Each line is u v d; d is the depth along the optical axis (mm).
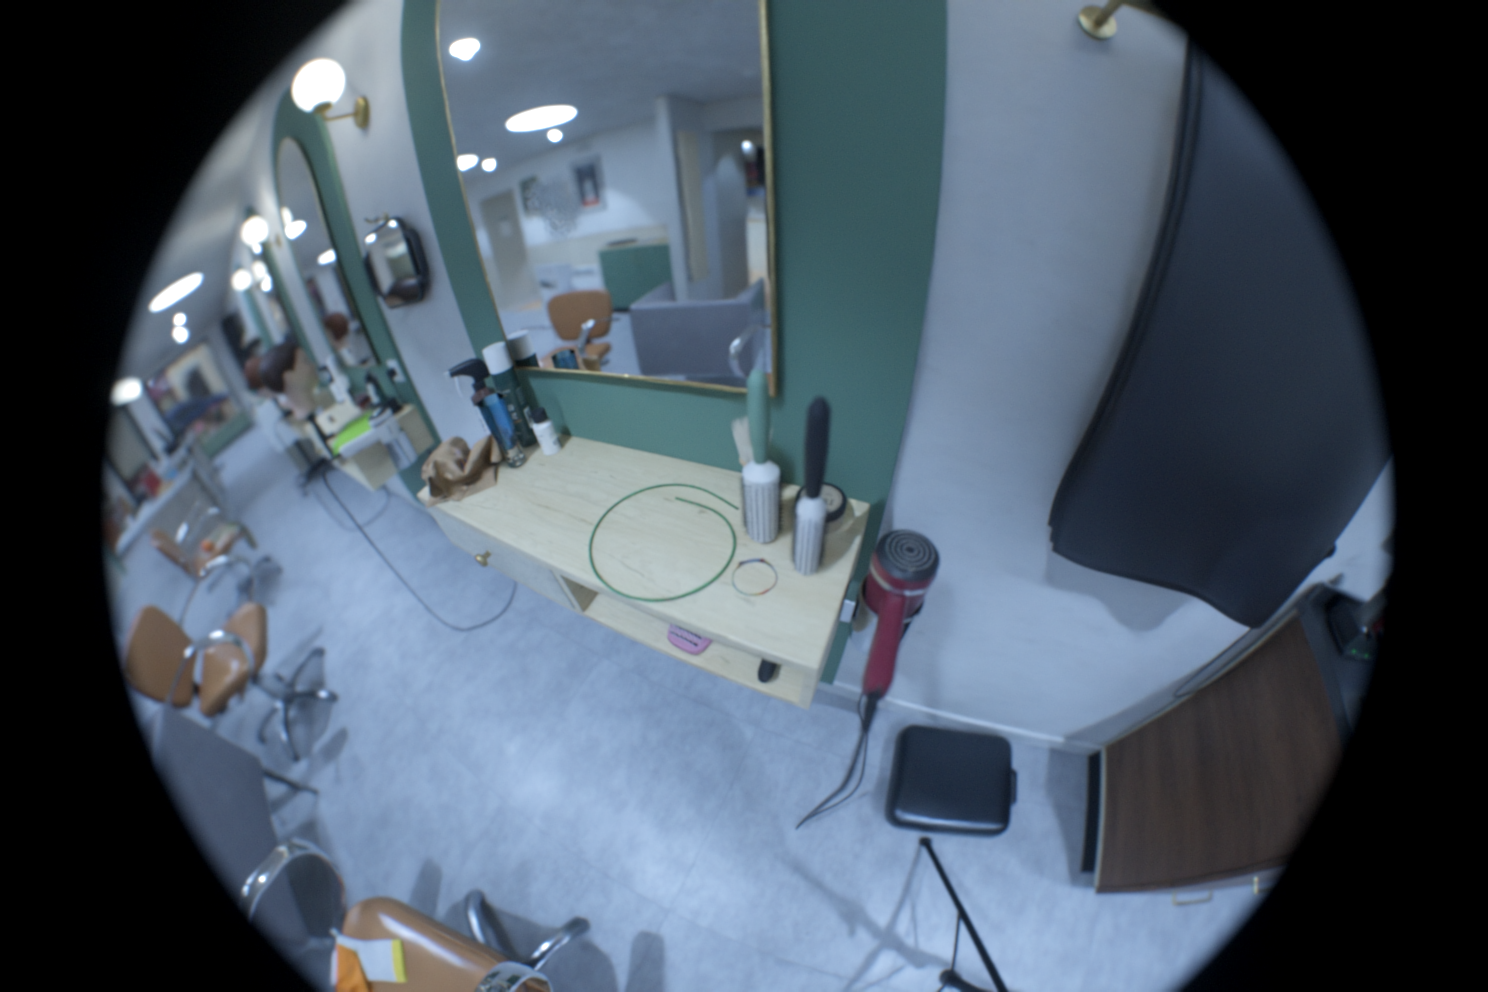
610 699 1194
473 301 678
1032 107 222
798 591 515
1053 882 645
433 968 304
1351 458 139
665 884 782
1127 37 115
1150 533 362
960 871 740
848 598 549
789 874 799
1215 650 483
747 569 546
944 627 787
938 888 718
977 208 322
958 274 380
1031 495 515
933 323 431
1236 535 295
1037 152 252
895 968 574
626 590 527
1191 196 151
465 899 639
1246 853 211
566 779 991
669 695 1206
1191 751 482
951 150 291
